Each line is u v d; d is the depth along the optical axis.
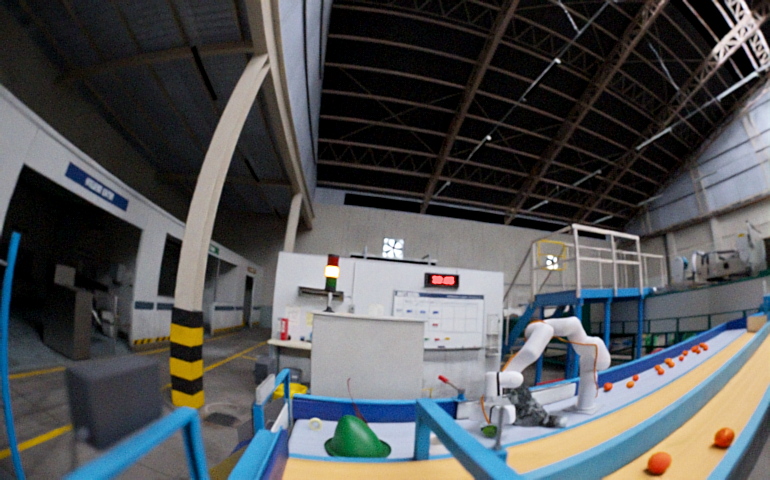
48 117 2.268
